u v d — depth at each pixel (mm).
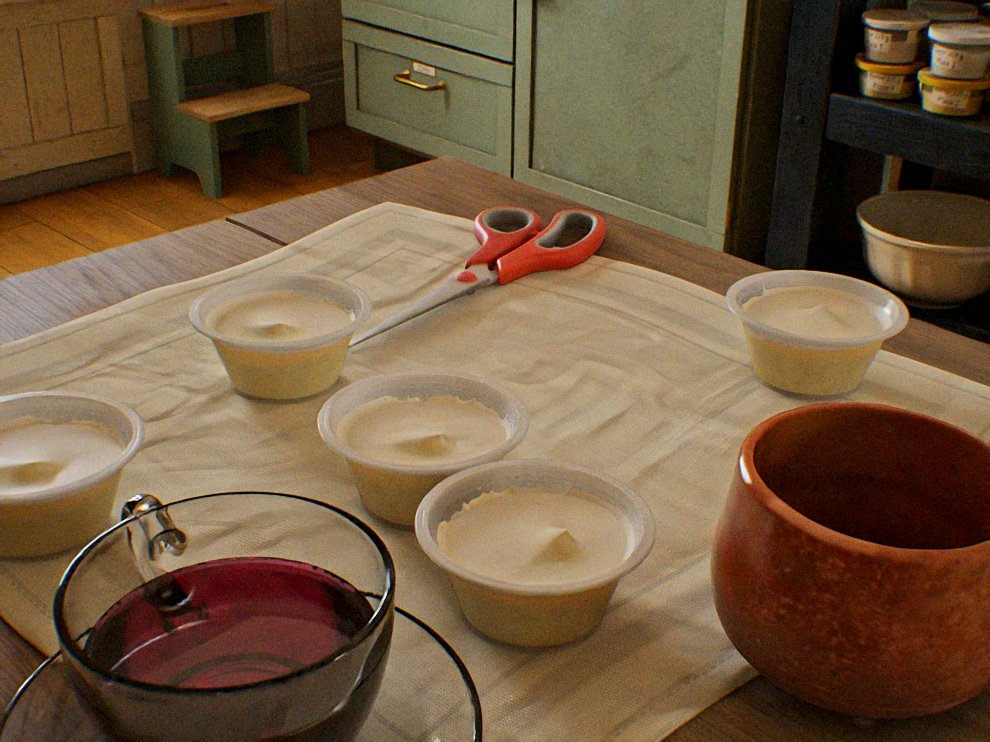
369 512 535
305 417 603
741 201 2555
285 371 600
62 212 3106
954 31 2186
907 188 2766
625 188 2734
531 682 446
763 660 423
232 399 617
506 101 2896
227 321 624
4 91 3054
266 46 3299
